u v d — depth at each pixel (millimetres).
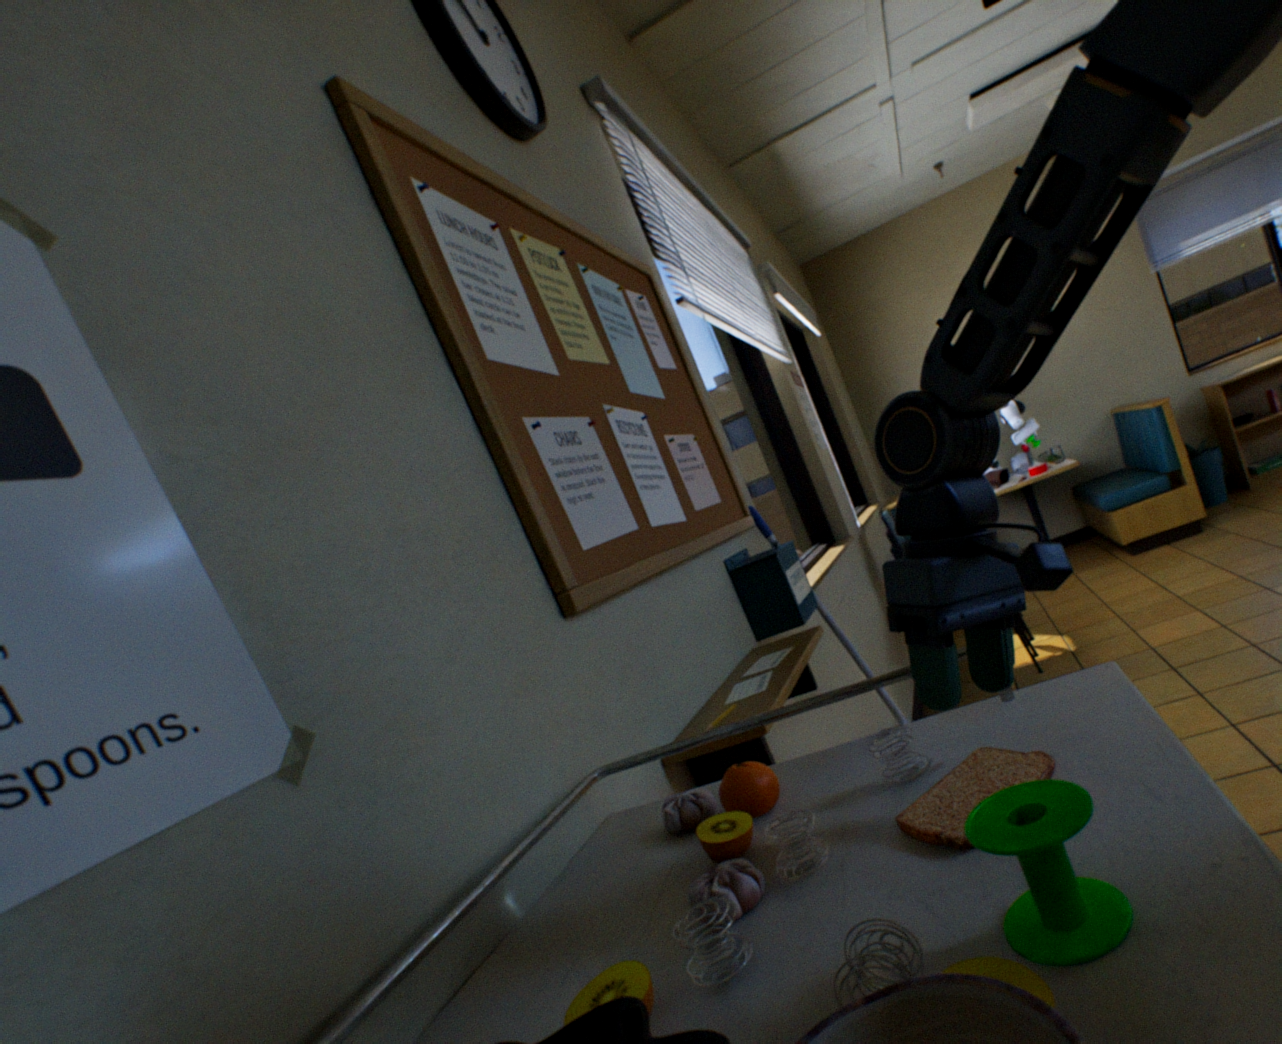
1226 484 5756
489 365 970
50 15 570
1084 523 6028
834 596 2657
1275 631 2967
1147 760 530
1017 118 4816
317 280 743
